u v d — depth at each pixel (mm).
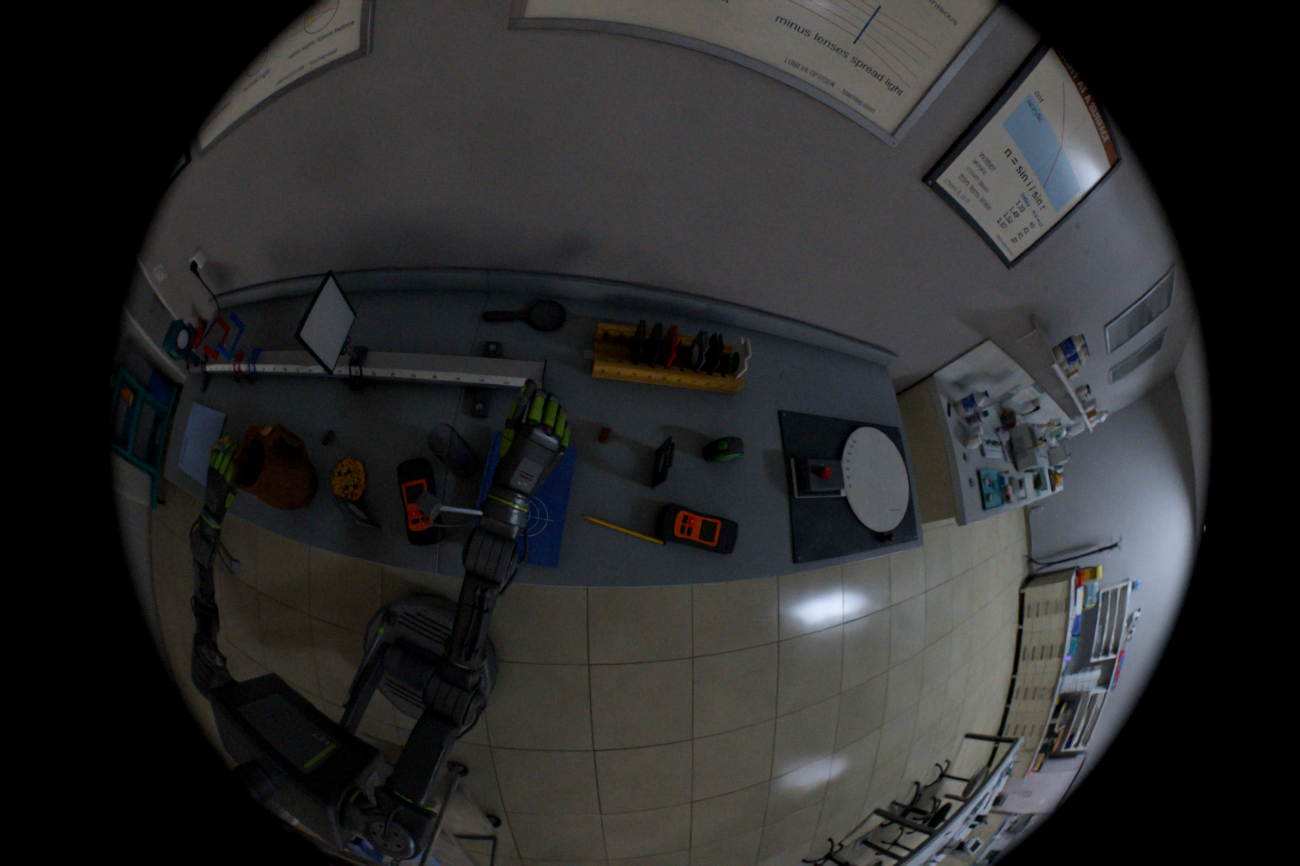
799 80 284
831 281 720
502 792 802
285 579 826
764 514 703
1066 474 2122
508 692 1044
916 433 1166
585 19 201
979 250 511
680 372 706
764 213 559
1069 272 413
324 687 704
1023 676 1611
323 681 717
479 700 371
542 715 1042
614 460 655
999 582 2125
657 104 357
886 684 1465
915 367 1070
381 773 253
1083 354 528
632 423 692
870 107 298
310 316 336
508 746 932
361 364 515
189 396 288
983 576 2053
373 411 540
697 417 738
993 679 1716
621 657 1234
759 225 588
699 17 206
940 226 491
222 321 289
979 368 1004
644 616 1326
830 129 364
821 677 1402
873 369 998
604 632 1258
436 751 262
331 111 184
